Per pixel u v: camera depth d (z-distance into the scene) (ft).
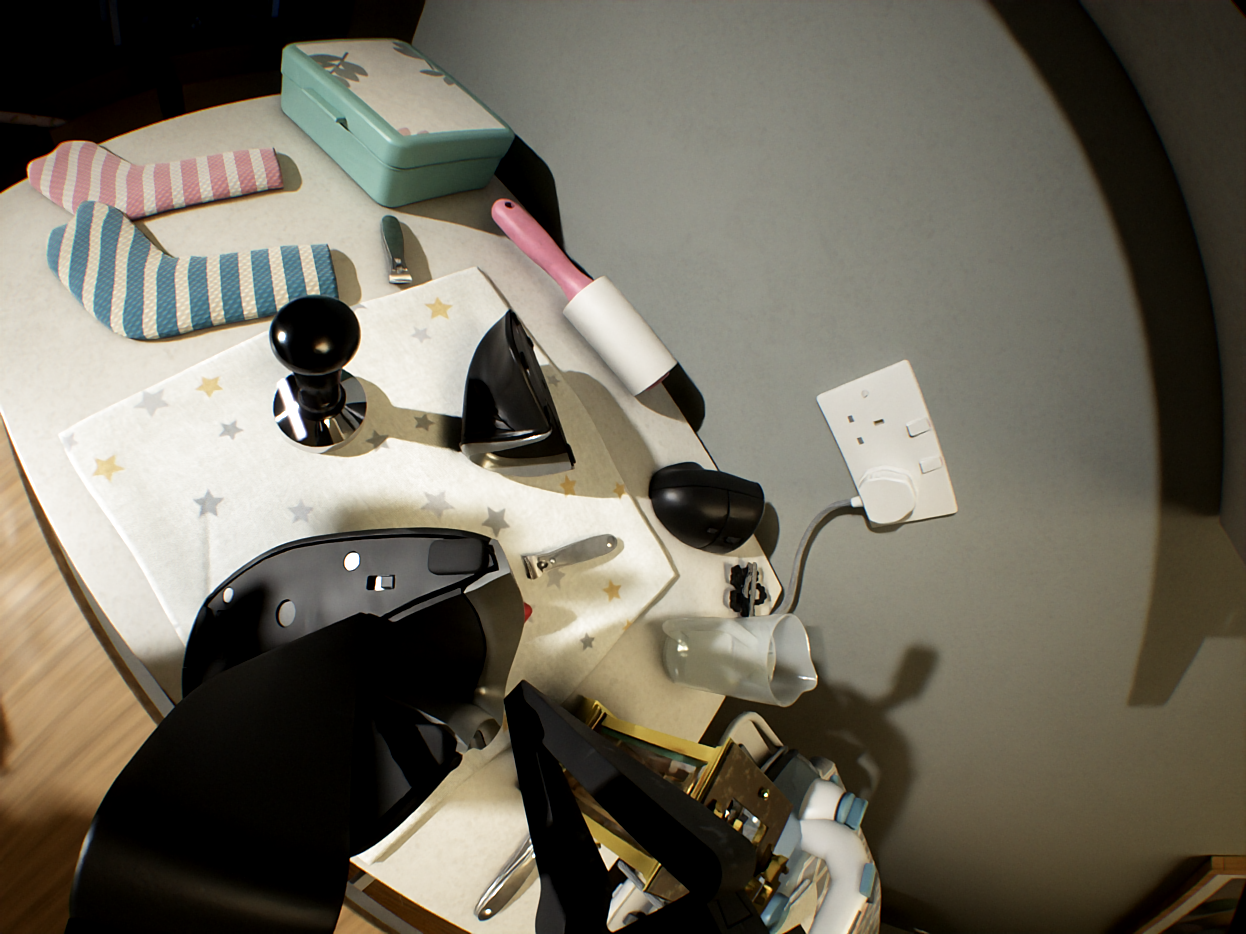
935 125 0.352
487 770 0.787
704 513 1.063
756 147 0.613
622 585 1.021
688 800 0.265
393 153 0.622
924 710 1.344
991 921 1.806
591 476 1.011
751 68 0.472
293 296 0.638
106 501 0.446
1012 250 0.414
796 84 0.452
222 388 0.576
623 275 1.097
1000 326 0.528
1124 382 0.363
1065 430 0.526
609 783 0.267
